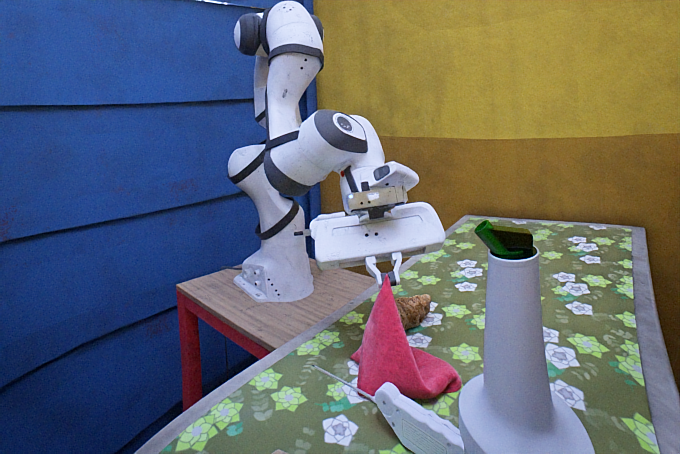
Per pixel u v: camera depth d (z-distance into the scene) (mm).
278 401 487
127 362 992
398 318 522
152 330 1064
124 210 1070
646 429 432
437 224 620
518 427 256
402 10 1502
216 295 961
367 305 741
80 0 1069
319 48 889
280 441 428
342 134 692
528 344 266
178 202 1203
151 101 1189
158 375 1047
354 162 713
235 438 433
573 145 1087
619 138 1009
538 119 1164
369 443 421
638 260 776
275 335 781
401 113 1457
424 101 1408
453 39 1370
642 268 744
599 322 594
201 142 1305
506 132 1220
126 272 1040
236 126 1421
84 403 901
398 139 1451
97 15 1102
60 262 917
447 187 1313
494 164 1228
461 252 954
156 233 1136
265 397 495
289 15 925
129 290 1034
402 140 1441
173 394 1068
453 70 1357
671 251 893
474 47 1321
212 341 1201
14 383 811
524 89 1203
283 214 984
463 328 626
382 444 419
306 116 1692
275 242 973
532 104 1182
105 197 1037
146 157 1153
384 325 520
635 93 999
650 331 573
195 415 470
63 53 1013
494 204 1207
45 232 907
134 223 1092
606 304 638
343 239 616
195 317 994
